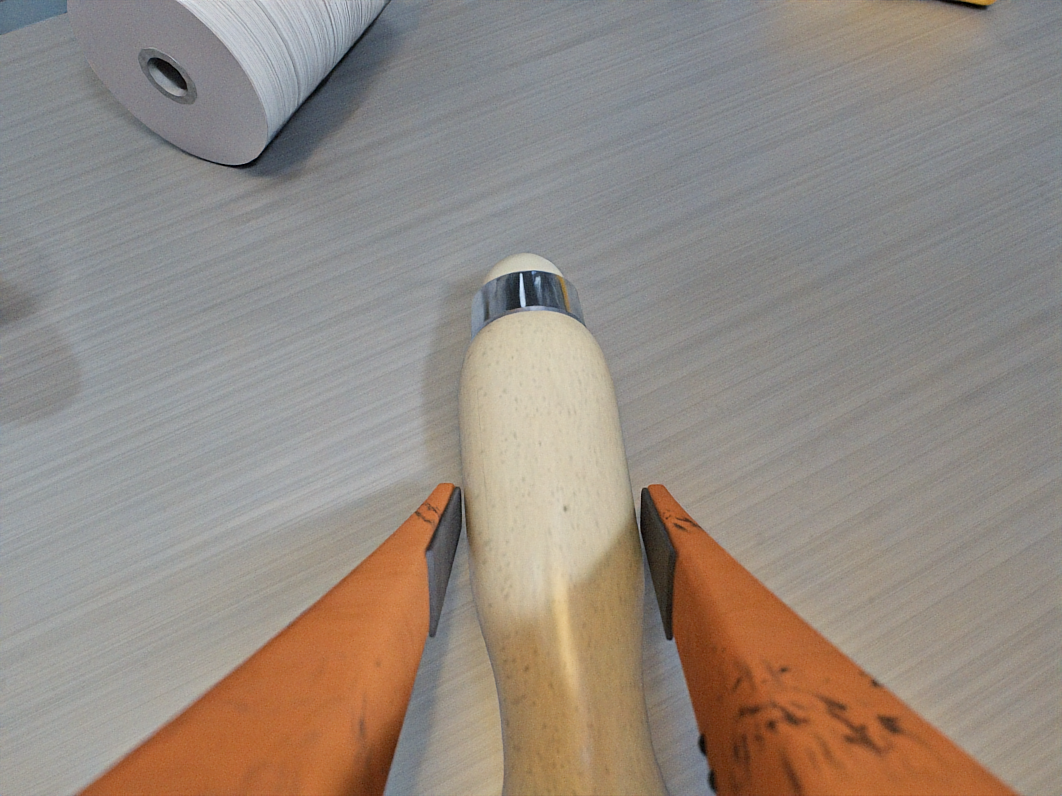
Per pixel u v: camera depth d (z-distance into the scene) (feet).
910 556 0.554
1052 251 0.685
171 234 0.747
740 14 0.874
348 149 0.794
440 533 0.436
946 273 0.678
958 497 0.574
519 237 0.722
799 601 0.542
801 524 0.570
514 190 0.753
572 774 0.408
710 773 0.301
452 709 0.517
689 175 0.752
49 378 0.669
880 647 0.523
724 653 0.299
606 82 0.826
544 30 0.876
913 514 0.569
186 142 0.782
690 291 0.682
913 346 0.642
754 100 0.801
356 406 0.640
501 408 0.507
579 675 0.433
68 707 0.529
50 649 0.550
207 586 0.568
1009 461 0.586
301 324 0.684
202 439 0.631
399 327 0.678
